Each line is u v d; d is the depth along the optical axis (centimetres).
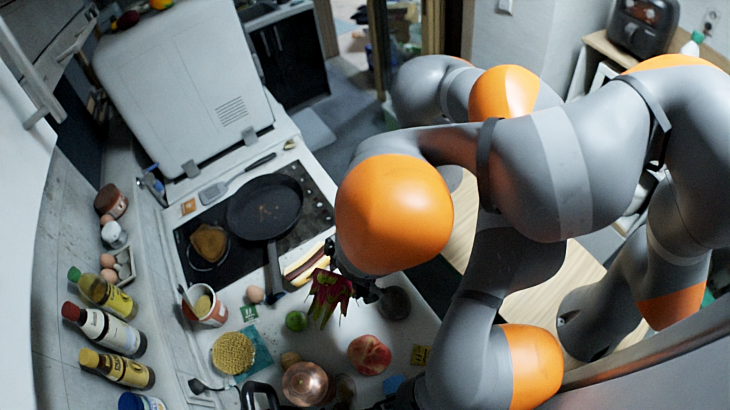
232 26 85.6
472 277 38.3
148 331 61.6
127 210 83.7
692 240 24.4
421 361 69.6
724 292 97.1
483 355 31.4
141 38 71.8
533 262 35.6
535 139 26.3
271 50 216.2
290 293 83.6
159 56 78.7
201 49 85.2
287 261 89.0
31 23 24.5
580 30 104.8
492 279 35.9
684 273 33.3
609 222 25.4
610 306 59.6
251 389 52.2
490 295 34.7
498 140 29.1
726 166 15.8
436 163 41.4
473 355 32.0
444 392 32.9
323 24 278.8
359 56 307.1
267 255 90.2
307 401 56.6
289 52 225.0
